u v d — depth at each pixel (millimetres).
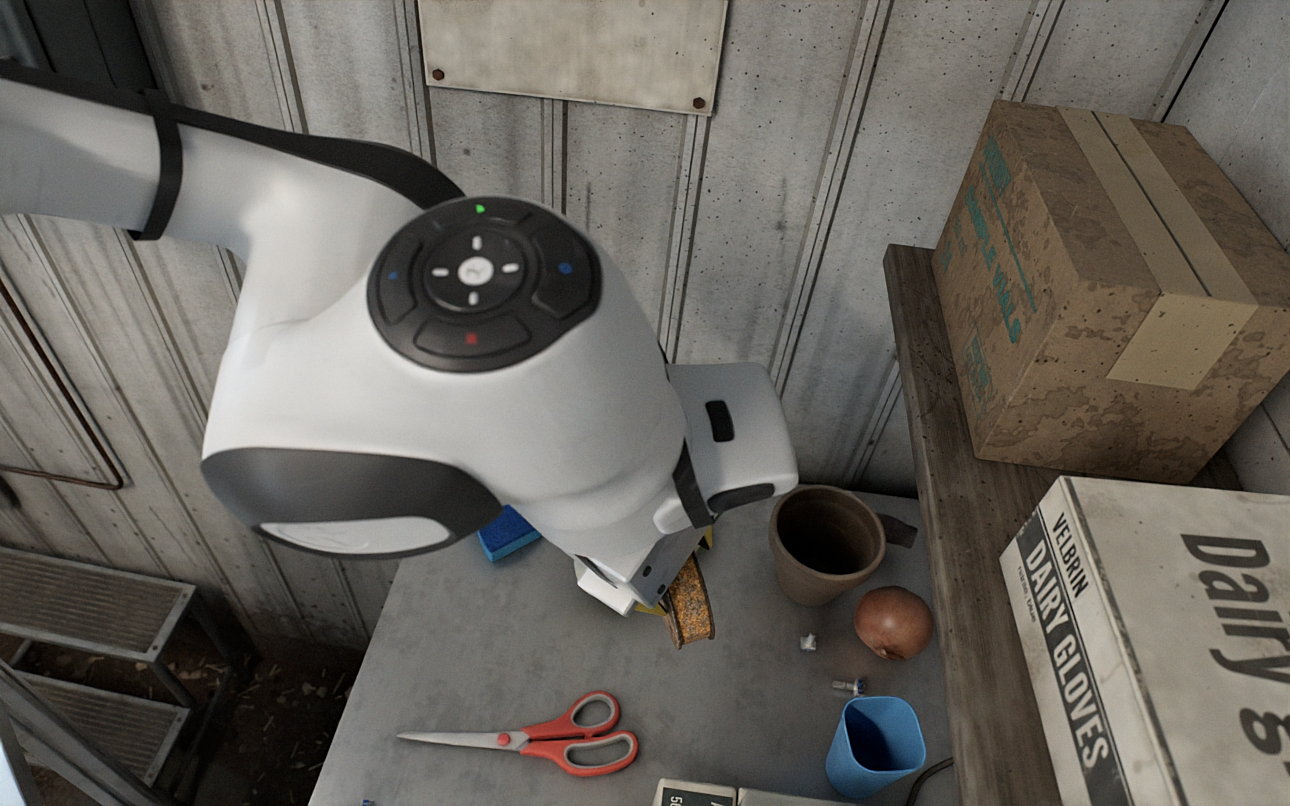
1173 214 421
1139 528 345
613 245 774
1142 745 280
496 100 684
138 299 921
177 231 331
